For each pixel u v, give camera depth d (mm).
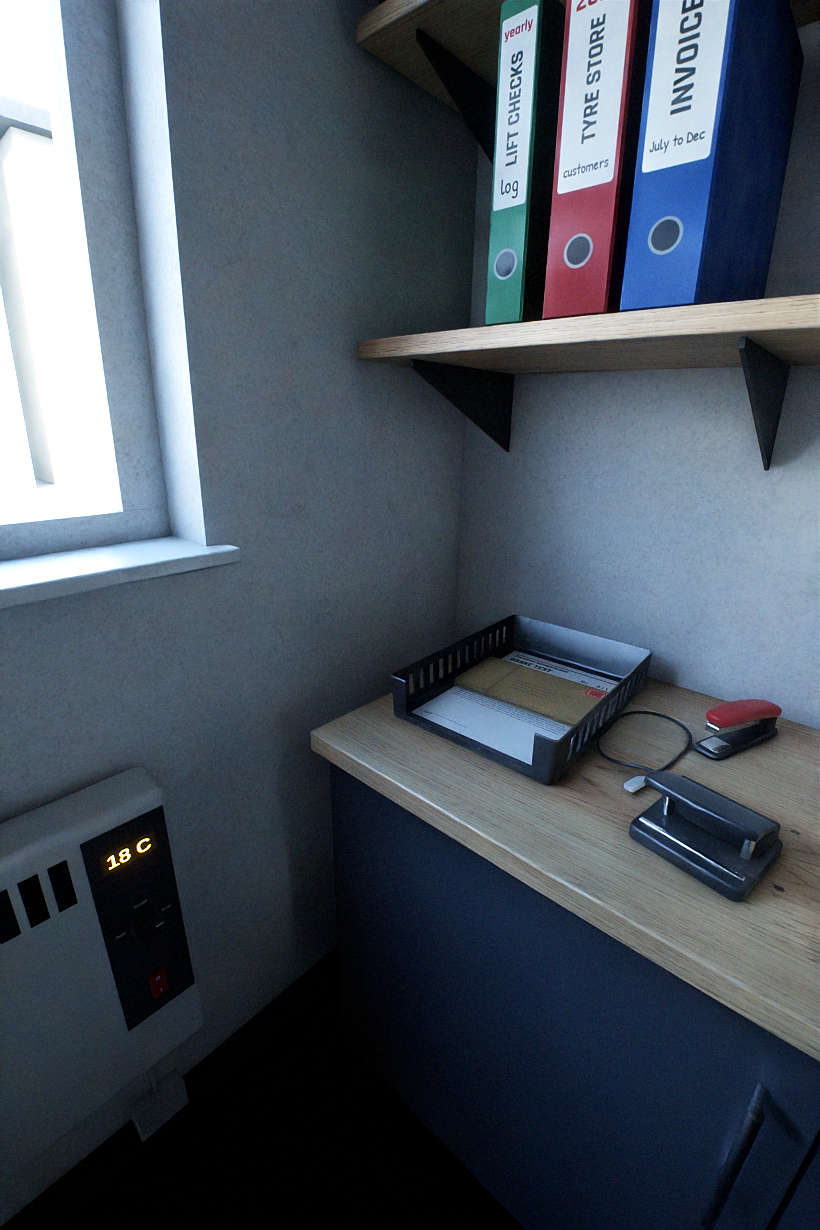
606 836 548
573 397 884
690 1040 464
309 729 912
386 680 1037
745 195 531
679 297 498
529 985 586
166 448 708
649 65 467
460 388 843
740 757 685
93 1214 759
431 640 1117
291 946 1008
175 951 681
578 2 491
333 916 1085
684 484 802
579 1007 543
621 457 855
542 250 607
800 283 655
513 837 545
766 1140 435
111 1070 648
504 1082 657
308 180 679
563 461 921
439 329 922
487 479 1032
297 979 1044
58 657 592
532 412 938
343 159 708
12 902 518
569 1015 556
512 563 1038
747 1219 464
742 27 433
